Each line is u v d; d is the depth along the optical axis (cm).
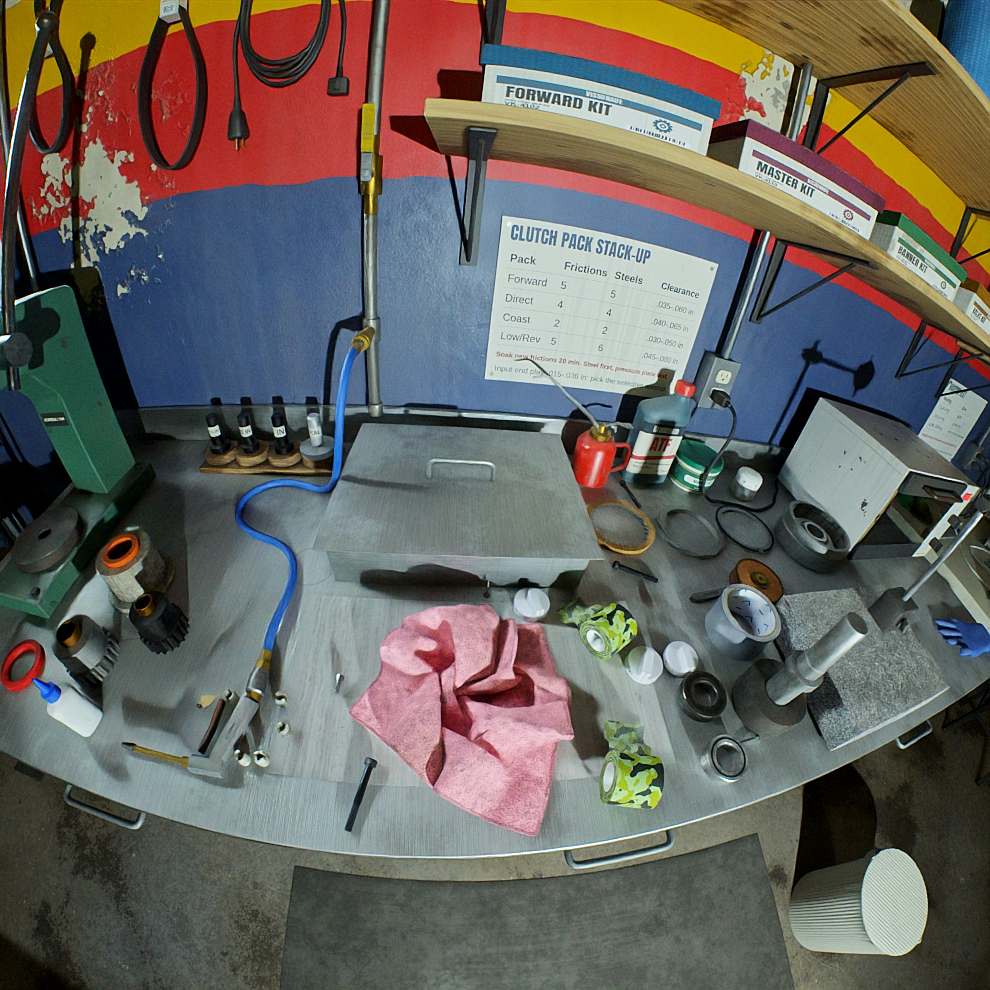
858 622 30.4
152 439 72.0
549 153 39.1
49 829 55.7
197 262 52.2
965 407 80.4
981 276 52.5
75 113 27.7
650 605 54.6
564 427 80.3
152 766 27.8
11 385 26.4
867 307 63.2
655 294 63.8
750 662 47.6
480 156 35.8
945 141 28.6
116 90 28.3
